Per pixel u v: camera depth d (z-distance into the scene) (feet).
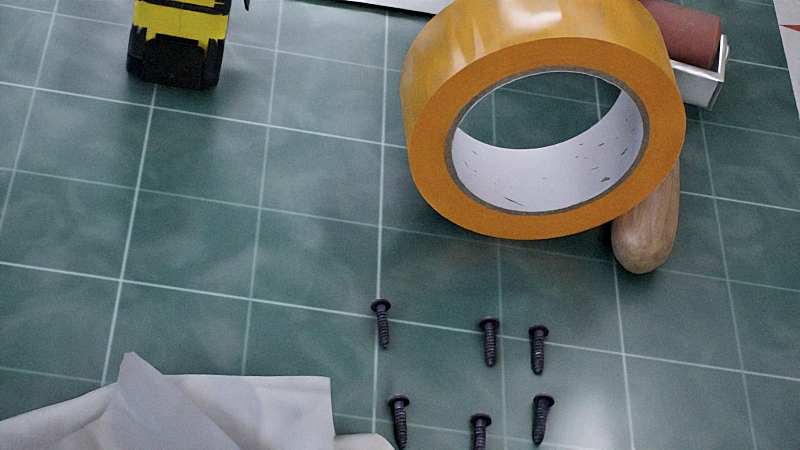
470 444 2.055
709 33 2.560
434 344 2.155
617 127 2.290
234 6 2.542
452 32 2.132
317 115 2.411
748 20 2.786
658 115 2.170
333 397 2.062
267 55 2.479
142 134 2.312
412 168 2.198
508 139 2.458
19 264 2.107
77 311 2.074
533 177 2.323
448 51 2.118
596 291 2.280
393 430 2.046
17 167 2.221
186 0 2.299
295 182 2.307
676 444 2.121
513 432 2.081
